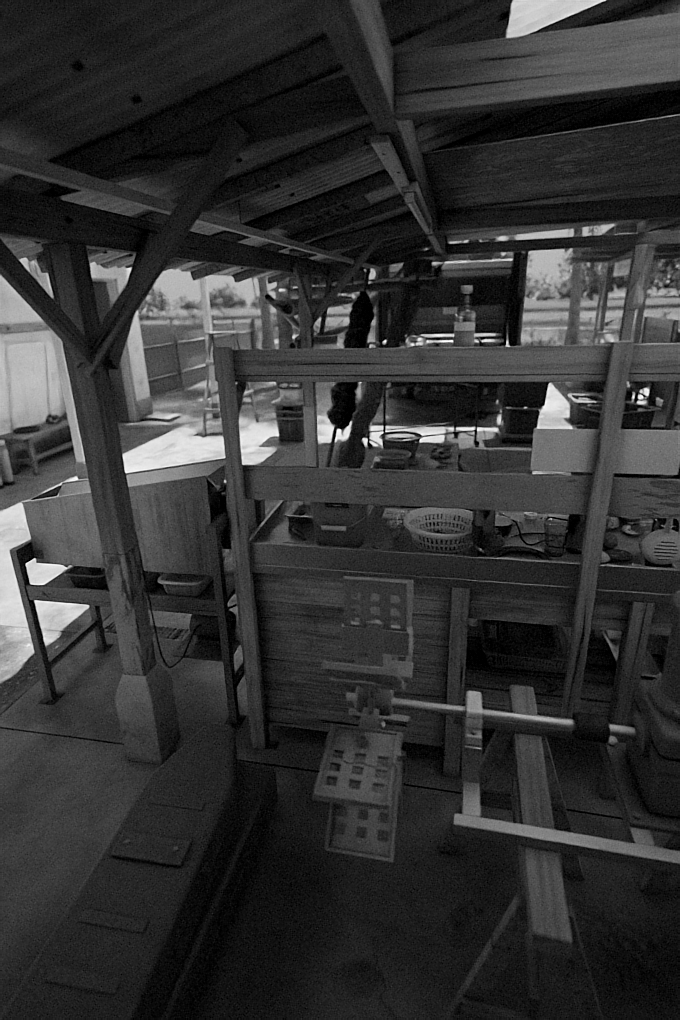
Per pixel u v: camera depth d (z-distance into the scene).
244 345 15.205
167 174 1.938
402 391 8.965
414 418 8.407
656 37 1.220
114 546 1.973
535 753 1.458
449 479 1.760
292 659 2.171
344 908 1.716
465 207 3.835
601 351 1.548
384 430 6.263
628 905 1.709
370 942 1.627
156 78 1.348
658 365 1.532
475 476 1.740
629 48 1.235
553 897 1.118
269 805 1.959
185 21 1.168
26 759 2.311
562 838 1.202
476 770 1.324
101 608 3.420
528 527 2.262
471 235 5.751
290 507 2.460
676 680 1.189
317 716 2.242
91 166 1.547
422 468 4.326
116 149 1.519
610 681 2.204
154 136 1.488
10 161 1.105
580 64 1.260
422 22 1.292
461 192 3.250
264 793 1.919
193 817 1.614
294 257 3.858
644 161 2.851
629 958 1.579
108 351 1.707
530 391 6.601
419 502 1.807
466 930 1.651
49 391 6.786
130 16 1.071
